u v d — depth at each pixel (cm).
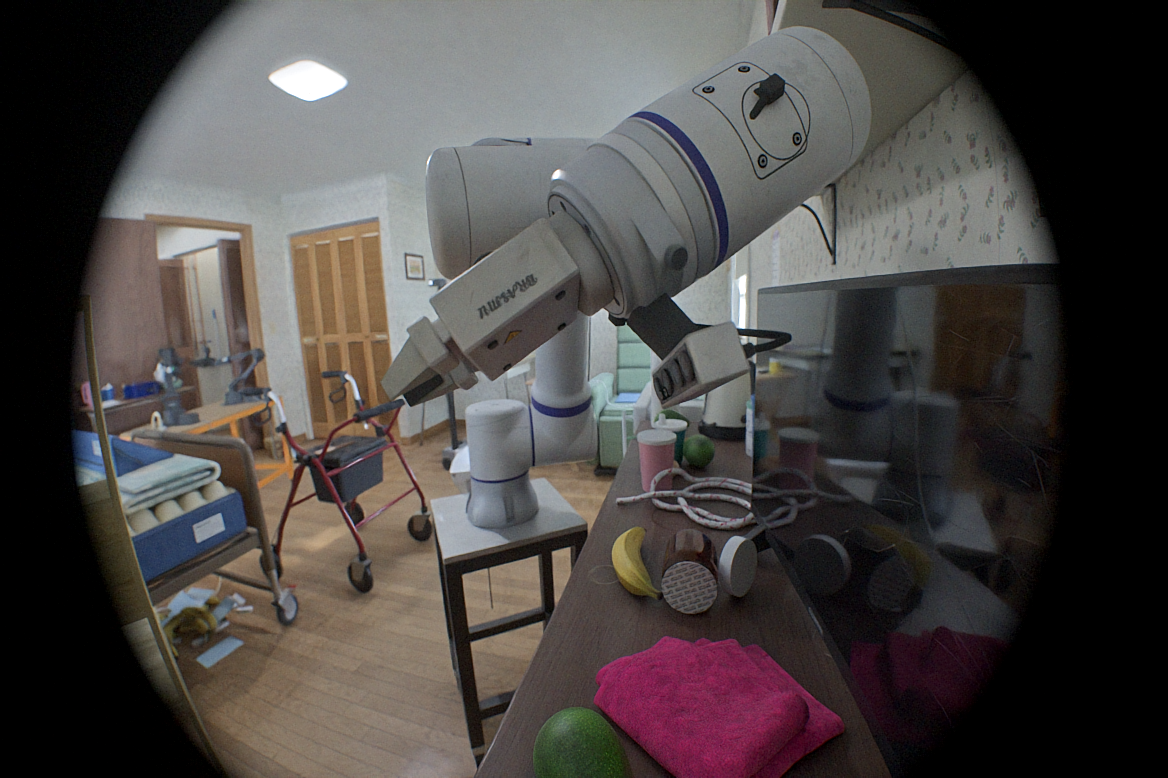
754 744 30.2
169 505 127.2
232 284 389.3
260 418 421.4
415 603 185.0
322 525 258.8
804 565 46.4
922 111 47.8
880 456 31.4
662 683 38.3
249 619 170.7
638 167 21.2
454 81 233.6
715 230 22.7
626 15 182.2
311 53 186.9
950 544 23.0
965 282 21.7
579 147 34.0
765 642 46.6
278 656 150.8
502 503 110.9
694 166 21.2
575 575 61.8
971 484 21.4
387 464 366.9
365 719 126.0
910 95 44.2
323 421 450.4
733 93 21.9
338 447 204.9
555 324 26.7
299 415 445.6
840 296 37.4
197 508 135.8
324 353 432.7
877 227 66.0
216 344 505.4
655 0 171.4
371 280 404.7
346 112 255.4
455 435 341.7
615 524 75.9
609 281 23.8
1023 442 17.6
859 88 22.8
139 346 281.0
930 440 25.3
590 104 274.8
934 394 24.9
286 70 190.8
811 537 44.6
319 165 341.8
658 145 21.4
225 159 295.5
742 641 47.1
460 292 21.3
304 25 164.2
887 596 29.6
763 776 30.1
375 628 168.9
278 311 418.1
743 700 35.6
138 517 116.7
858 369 34.7
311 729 120.6
